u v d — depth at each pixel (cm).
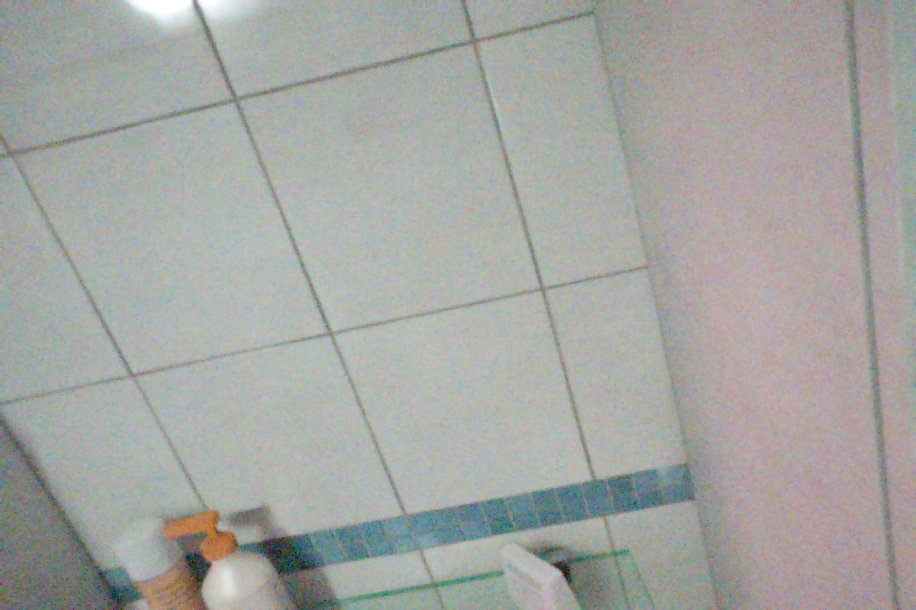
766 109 26.4
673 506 63.9
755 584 50.3
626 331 57.0
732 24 27.1
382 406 59.8
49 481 63.1
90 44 48.5
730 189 32.4
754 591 51.3
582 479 62.8
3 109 50.2
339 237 53.9
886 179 20.5
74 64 49.0
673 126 37.8
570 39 48.2
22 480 60.8
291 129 50.7
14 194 52.7
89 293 55.9
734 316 37.2
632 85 43.3
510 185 52.3
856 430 26.9
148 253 54.5
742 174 30.5
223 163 51.7
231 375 58.7
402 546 65.9
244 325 56.9
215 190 52.5
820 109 22.6
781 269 29.4
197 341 57.5
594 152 51.3
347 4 47.4
